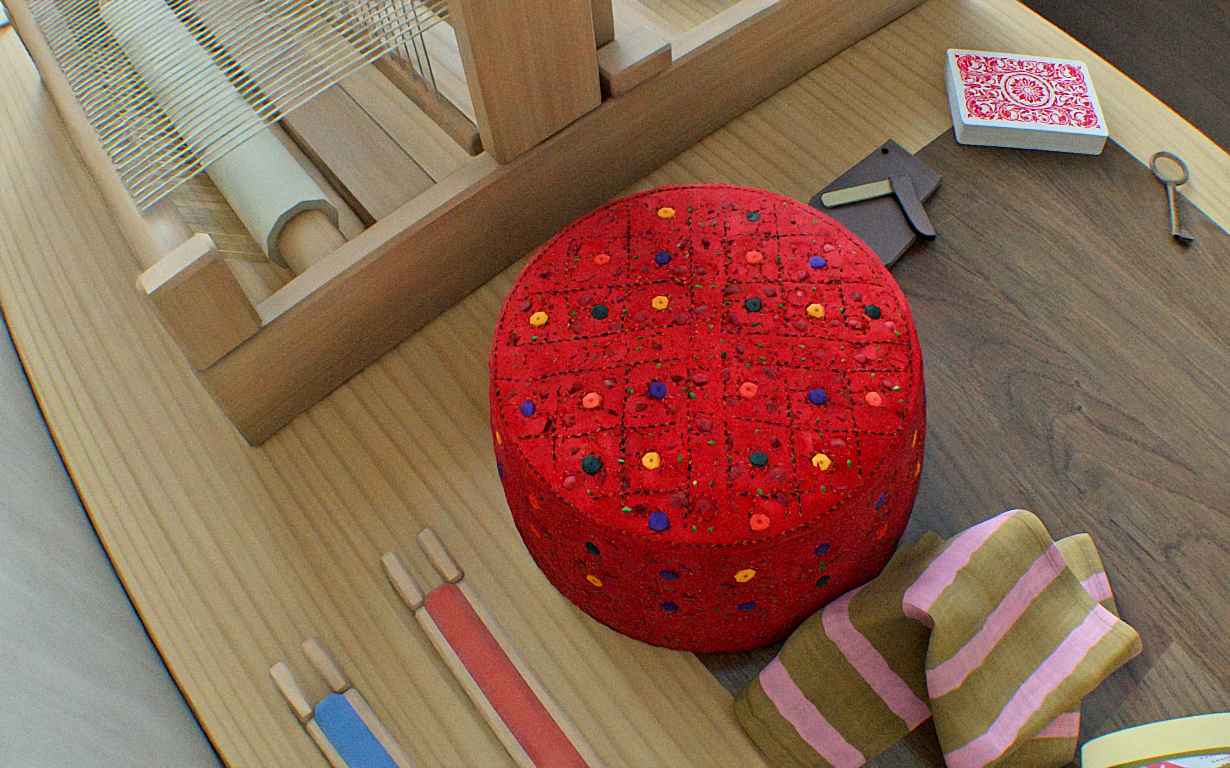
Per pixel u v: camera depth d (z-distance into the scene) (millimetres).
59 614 332
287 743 399
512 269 511
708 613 375
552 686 407
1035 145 528
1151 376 457
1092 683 371
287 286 431
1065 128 517
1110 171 522
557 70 431
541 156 466
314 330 442
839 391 366
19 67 648
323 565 439
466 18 378
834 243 406
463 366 485
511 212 480
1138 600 404
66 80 458
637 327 384
